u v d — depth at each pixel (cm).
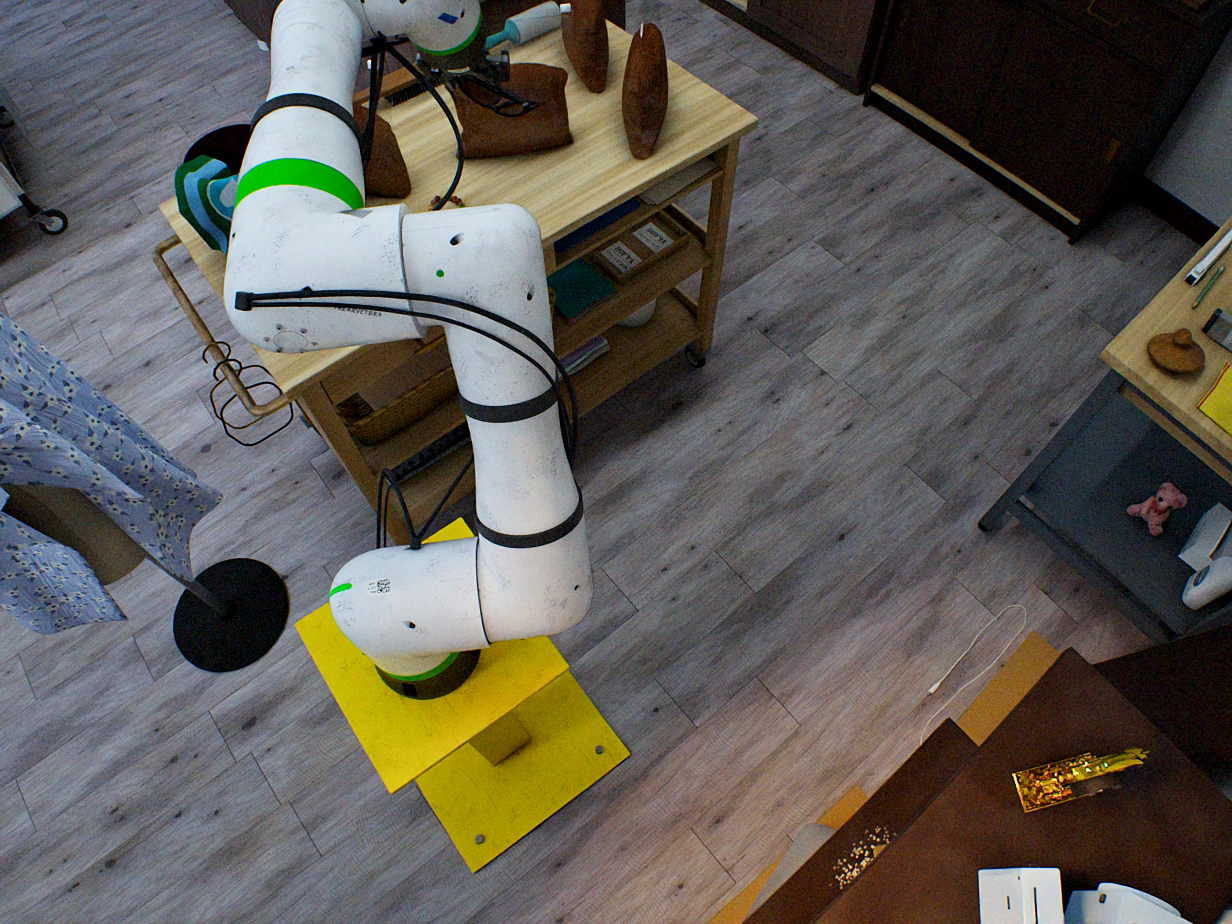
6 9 349.5
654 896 155.0
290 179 68.1
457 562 88.7
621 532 197.8
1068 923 79.0
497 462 78.6
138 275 247.3
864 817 127.5
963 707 173.5
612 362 200.4
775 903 121.0
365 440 153.8
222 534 198.6
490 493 81.2
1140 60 195.8
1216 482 175.3
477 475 82.2
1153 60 192.8
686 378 222.0
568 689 176.5
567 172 142.2
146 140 284.8
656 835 161.3
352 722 103.7
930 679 177.1
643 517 199.9
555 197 138.7
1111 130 214.9
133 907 152.6
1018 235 251.0
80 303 241.7
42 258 253.3
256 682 178.7
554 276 179.0
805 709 174.4
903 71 265.7
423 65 109.1
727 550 194.9
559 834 161.6
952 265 243.9
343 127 75.2
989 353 225.6
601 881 156.7
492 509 82.0
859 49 271.6
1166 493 161.6
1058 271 242.7
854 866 123.6
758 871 157.1
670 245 180.3
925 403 216.7
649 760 169.3
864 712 173.7
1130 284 240.0
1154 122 211.9
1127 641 180.0
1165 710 121.1
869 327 230.9
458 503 202.6
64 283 246.7
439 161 144.5
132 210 264.1
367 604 86.5
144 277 246.7
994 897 78.8
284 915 152.9
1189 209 245.8
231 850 159.4
